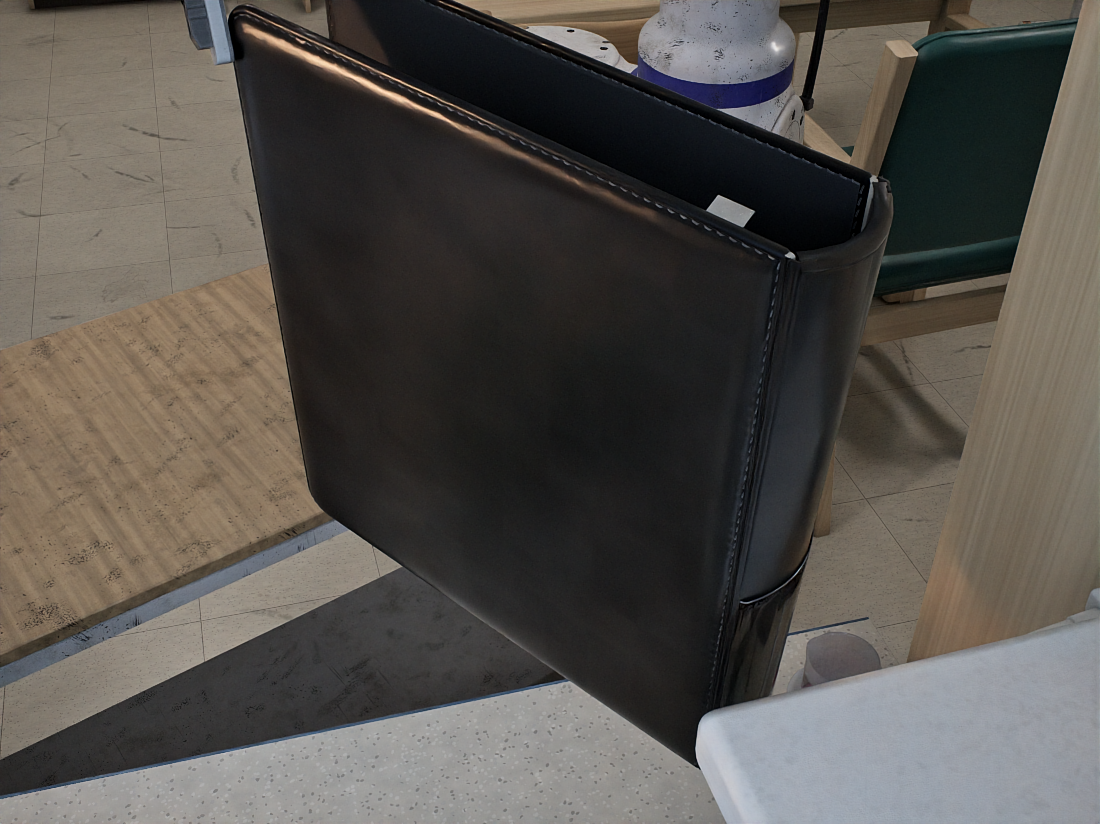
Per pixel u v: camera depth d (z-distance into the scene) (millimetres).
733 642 507
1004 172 2047
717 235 387
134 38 4206
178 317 1467
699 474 452
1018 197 2101
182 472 1246
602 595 540
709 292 398
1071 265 679
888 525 2346
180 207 3282
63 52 4101
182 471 1247
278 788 840
